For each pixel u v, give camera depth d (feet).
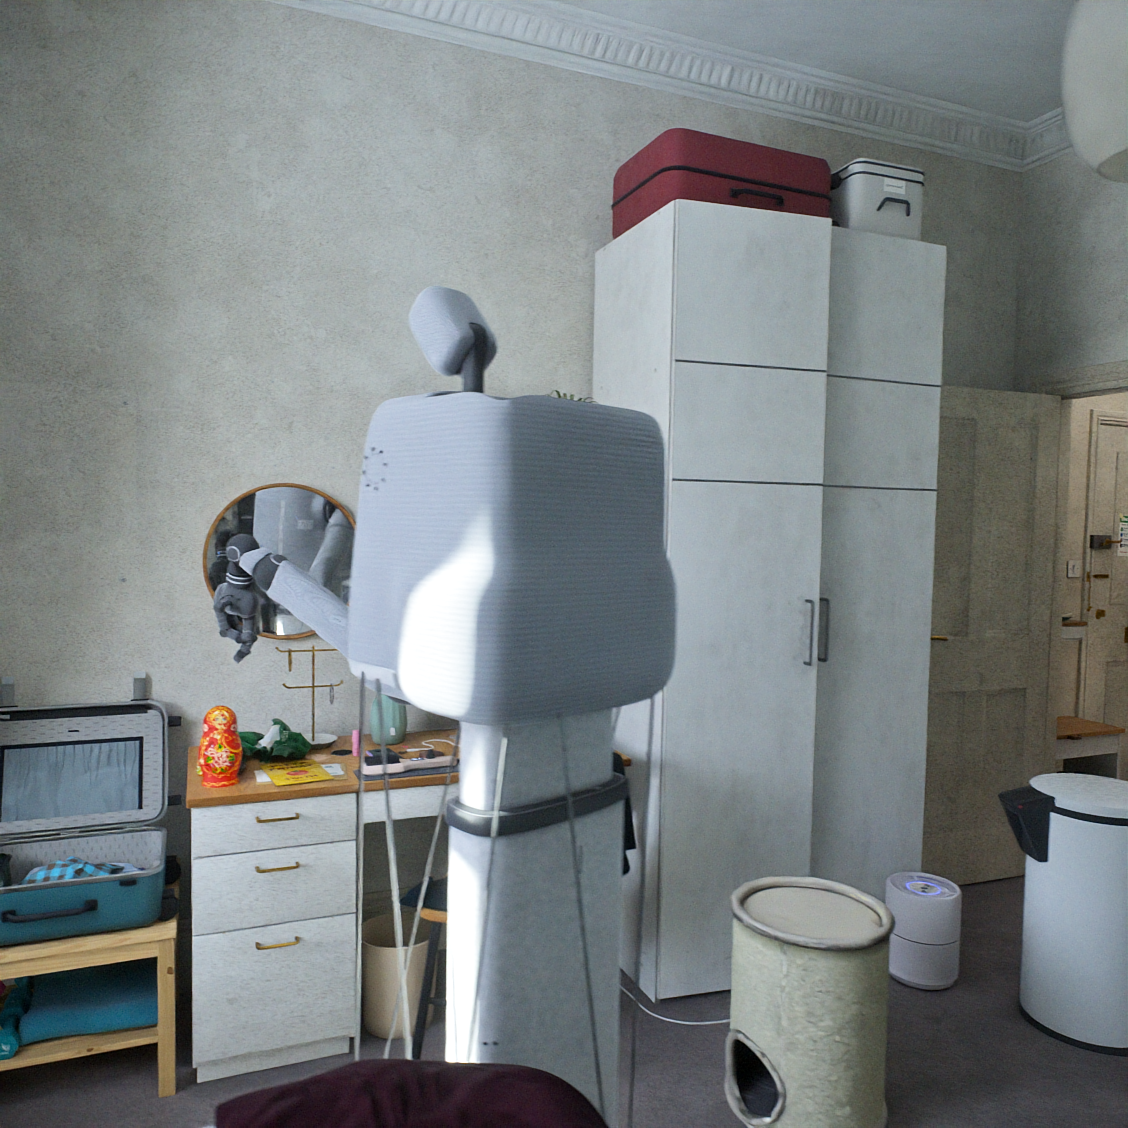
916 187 9.661
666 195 8.693
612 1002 4.853
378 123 9.143
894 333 9.353
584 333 10.131
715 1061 7.855
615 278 9.552
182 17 8.411
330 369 9.100
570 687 4.180
